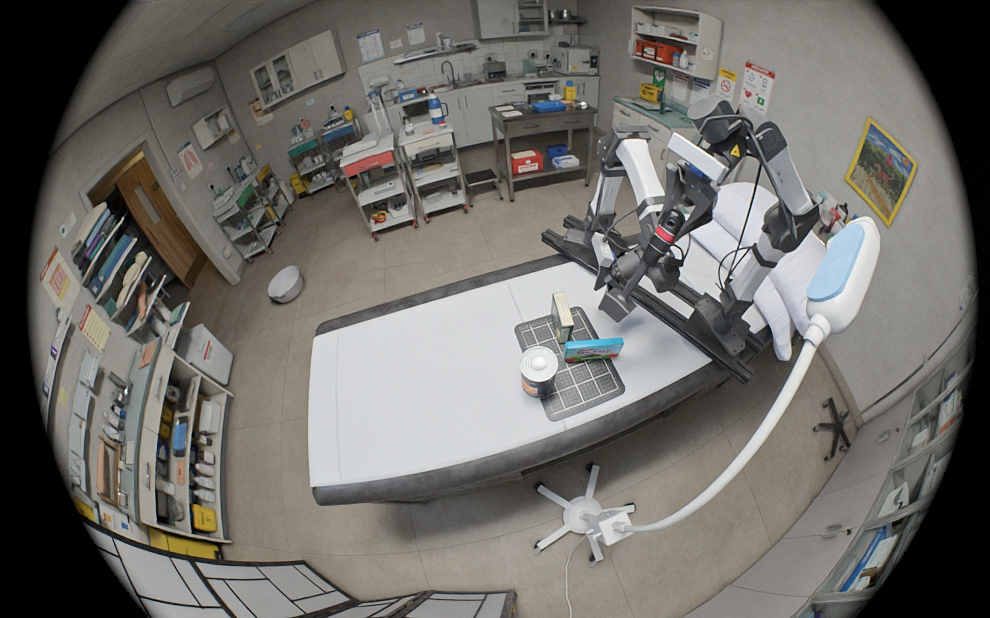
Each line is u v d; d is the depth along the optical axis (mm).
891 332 634
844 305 169
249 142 2780
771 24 770
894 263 577
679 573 817
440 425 672
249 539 936
